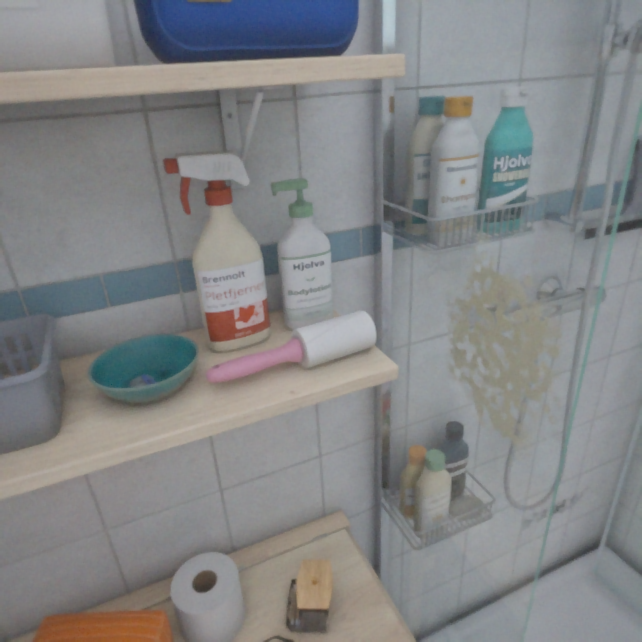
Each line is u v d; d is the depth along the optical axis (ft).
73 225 2.054
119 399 1.811
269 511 3.182
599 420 4.390
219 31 1.484
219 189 1.946
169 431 1.738
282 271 2.239
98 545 2.752
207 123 2.106
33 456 1.657
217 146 2.159
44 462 1.628
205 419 1.788
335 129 2.343
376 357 2.112
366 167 2.487
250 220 2.354
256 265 2.116
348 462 3.299
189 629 2.582
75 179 1.990
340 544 3.190
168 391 1.843
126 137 2.004
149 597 2.932
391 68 1.520
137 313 2.314
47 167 1.935
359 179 2.498
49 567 2.680
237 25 1.490
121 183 2.065
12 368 1.999
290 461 3.082
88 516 2.649
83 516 2.636
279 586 2.950
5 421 1.619
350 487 3.406
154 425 1.773
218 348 2.199
